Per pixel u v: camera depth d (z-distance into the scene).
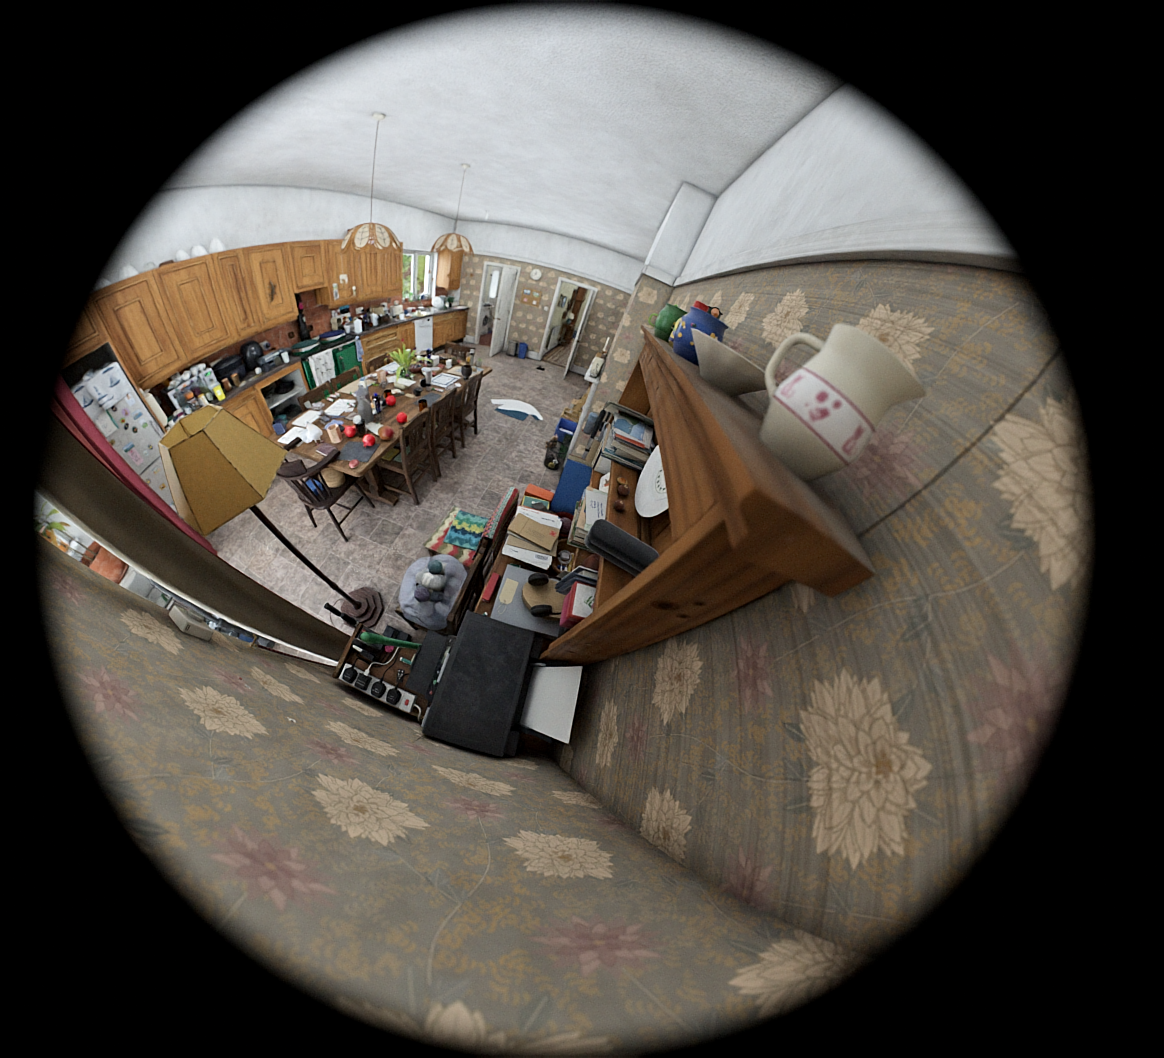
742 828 0.135
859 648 0.132
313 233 1.112
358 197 1.194
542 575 0.917
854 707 0.113
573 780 0.514
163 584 0.173
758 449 0.155
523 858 0.162
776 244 0.273
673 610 0.316
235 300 0.769
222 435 0.328
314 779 0.150
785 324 0.297
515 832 0.218
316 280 1.457
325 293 1.716
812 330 0.236
